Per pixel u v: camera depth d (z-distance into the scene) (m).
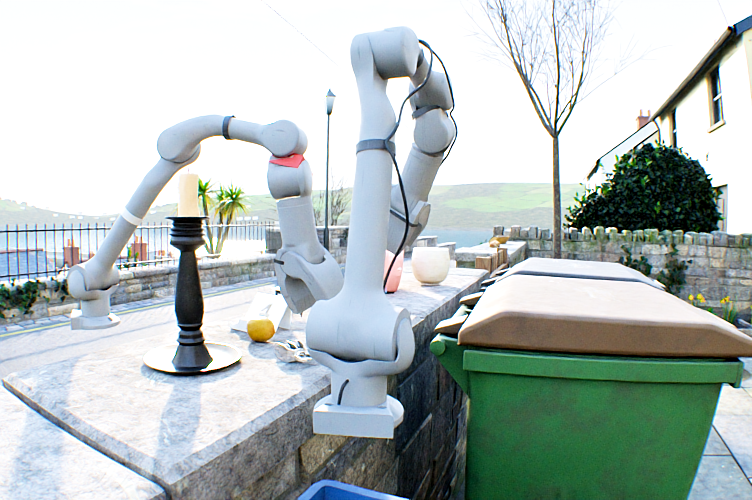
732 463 1.615
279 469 0.520
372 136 0.497
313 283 0.750
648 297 0.784
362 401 0.464
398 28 0.501
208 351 0.664
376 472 0.841
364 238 0.483
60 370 0.552
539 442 0.671
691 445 0.579
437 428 1.336
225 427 0.443
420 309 1.128
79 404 0.452
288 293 0.785
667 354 0.583
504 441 0.692
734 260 4.117
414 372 1.071
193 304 0.635
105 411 0.446
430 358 1.214
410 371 1.022
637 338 0.598
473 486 0.725
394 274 1.322
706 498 1.404
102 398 0.480
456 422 1.650
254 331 0.777
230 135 0.767
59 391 0.479
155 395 0.511
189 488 0.358
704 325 0.561
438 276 1.516
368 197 0.488
